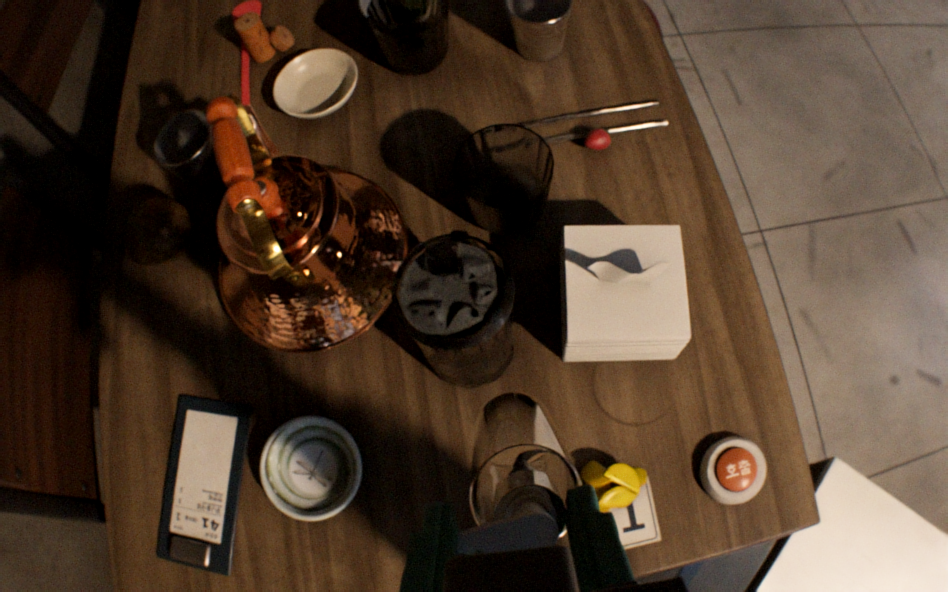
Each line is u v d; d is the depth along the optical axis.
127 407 0.617
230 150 0.444
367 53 0.750
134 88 0.775
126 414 0.614
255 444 0.594
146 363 0.633
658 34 0.727
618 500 0.537
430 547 0.213
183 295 0.657
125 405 0.618
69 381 0.636
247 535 0.563
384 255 0.610
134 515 0.575
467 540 0.226
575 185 0.662
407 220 0.664
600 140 0.655
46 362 0.599
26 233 0.603
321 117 0.721
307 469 0.574
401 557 0.548
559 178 0.666
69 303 0.671
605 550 0.198
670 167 0.661
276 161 0.565
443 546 0.214
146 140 0.739
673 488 0.549
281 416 0.602
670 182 0.655
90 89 1.303
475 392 0.596
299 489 0.568
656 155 0.668
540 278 0.630
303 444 0.582
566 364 0.598
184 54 0.786
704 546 0.527
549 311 0.617
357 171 0.690
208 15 0.809
